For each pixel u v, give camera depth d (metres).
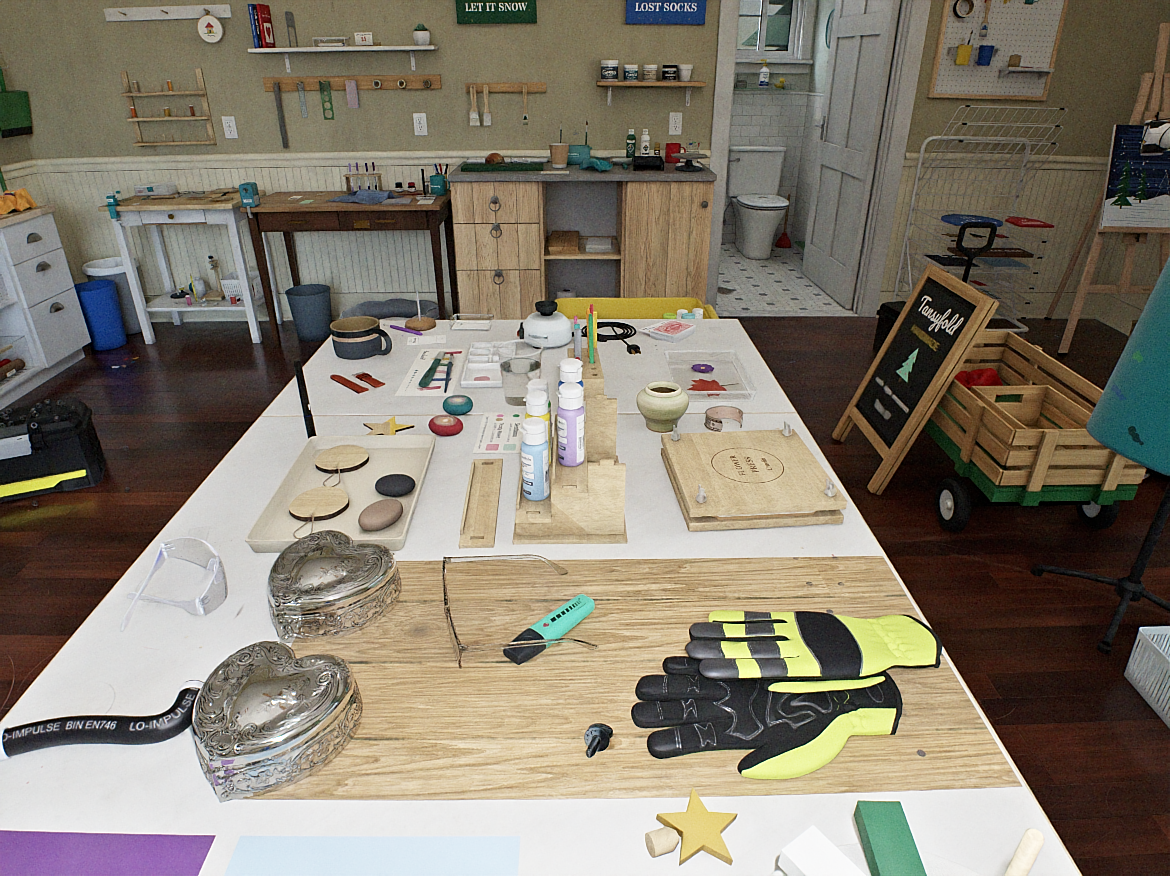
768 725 0.617
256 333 3.979
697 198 3.562
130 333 4.132
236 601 0.789
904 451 2.514
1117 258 4.256
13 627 1.971
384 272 4.258
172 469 2.759
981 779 0.589
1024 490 2.153
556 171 3.566
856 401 2.876
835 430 2.969
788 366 3.694
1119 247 4.239
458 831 0.552
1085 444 2.092
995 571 2.206
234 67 3.738
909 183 4.066
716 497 0.911
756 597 0.796
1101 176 4.054
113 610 0.773
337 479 1.014
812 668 0.644
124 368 3.678
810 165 5.633
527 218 3.594
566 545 0.884
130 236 4.130
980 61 3.675
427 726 0.640
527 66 3.766
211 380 3.534
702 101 3.857
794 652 0.669
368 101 3.830
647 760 0.609
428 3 3.623
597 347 1.491
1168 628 1.763
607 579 0.824
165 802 0.570
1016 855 0.319
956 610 2.049
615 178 3.493
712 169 4.005
